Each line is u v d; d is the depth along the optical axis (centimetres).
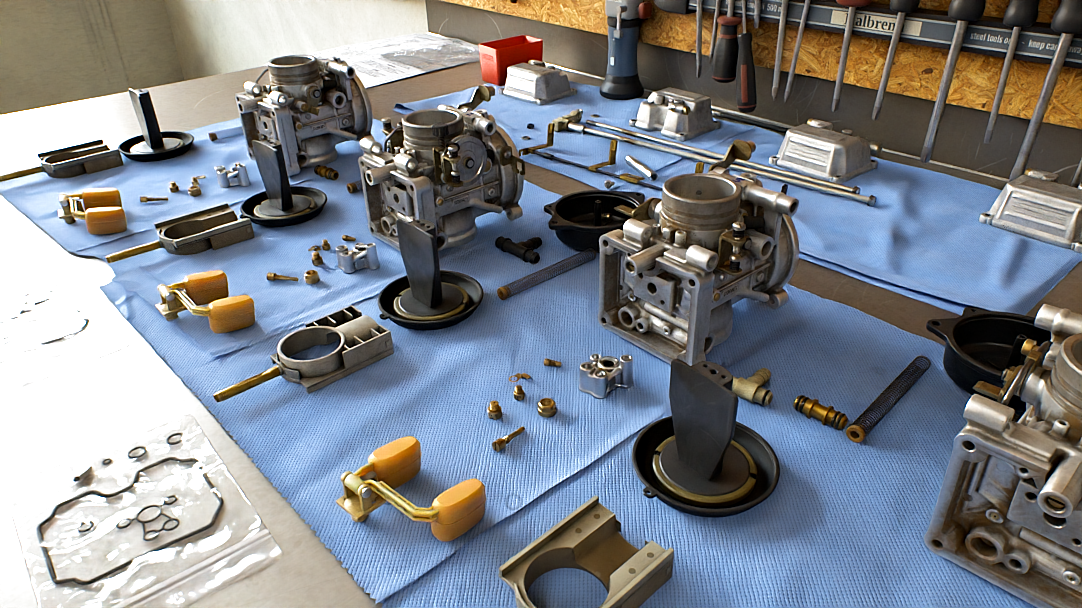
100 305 56.3
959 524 35.1
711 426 37.0
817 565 35.1
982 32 65.6
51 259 62.7
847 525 37.1
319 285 58.1
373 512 38.4
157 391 47.4
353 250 60.6
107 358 50.6
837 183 71.6
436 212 60.0
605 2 93.2
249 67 195.5
